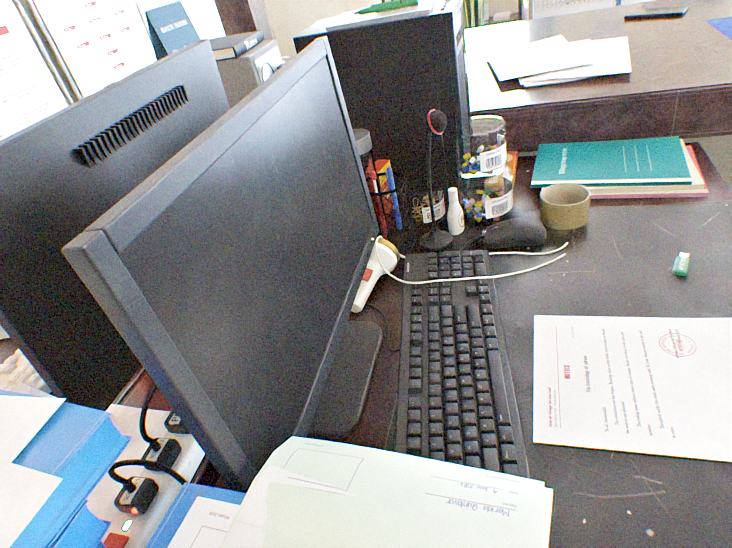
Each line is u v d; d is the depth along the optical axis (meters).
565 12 3.388
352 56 0.916
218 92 0.790
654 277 0.722
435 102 0.930
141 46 3.503
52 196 0.488
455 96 0.915
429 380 0.609
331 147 0.647
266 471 0.387
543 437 0.547
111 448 0.367
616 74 1.110
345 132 0.703
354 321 0.750
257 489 0.374
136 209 0.311
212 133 0.396
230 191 0.418
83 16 3.048
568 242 0.828
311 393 0.531
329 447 0.411
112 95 0.592
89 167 0.533
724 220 0.797
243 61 0.970
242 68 0.979
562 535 0.465
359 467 0.380
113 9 3.272
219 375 0.385
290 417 0.489
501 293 0.757
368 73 0.927
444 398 0.590
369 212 0.782
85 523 0.349
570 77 1.130
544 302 0.723
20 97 2.657
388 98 0.947
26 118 2.685
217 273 0.392
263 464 0.436
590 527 0.466
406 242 0.916
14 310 0.477
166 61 0.689
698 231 0.787
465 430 0.546
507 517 0.325
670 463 0.500
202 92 0.729
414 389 0.604
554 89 1.107
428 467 0.380
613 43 1.261
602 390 0.582
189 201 0.366
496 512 0.329
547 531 0.314
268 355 0.457
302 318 0.530
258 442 0.430
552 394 0.589
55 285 0.505
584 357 0.626
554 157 1.031
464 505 0.337
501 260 0.823
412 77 0.913
